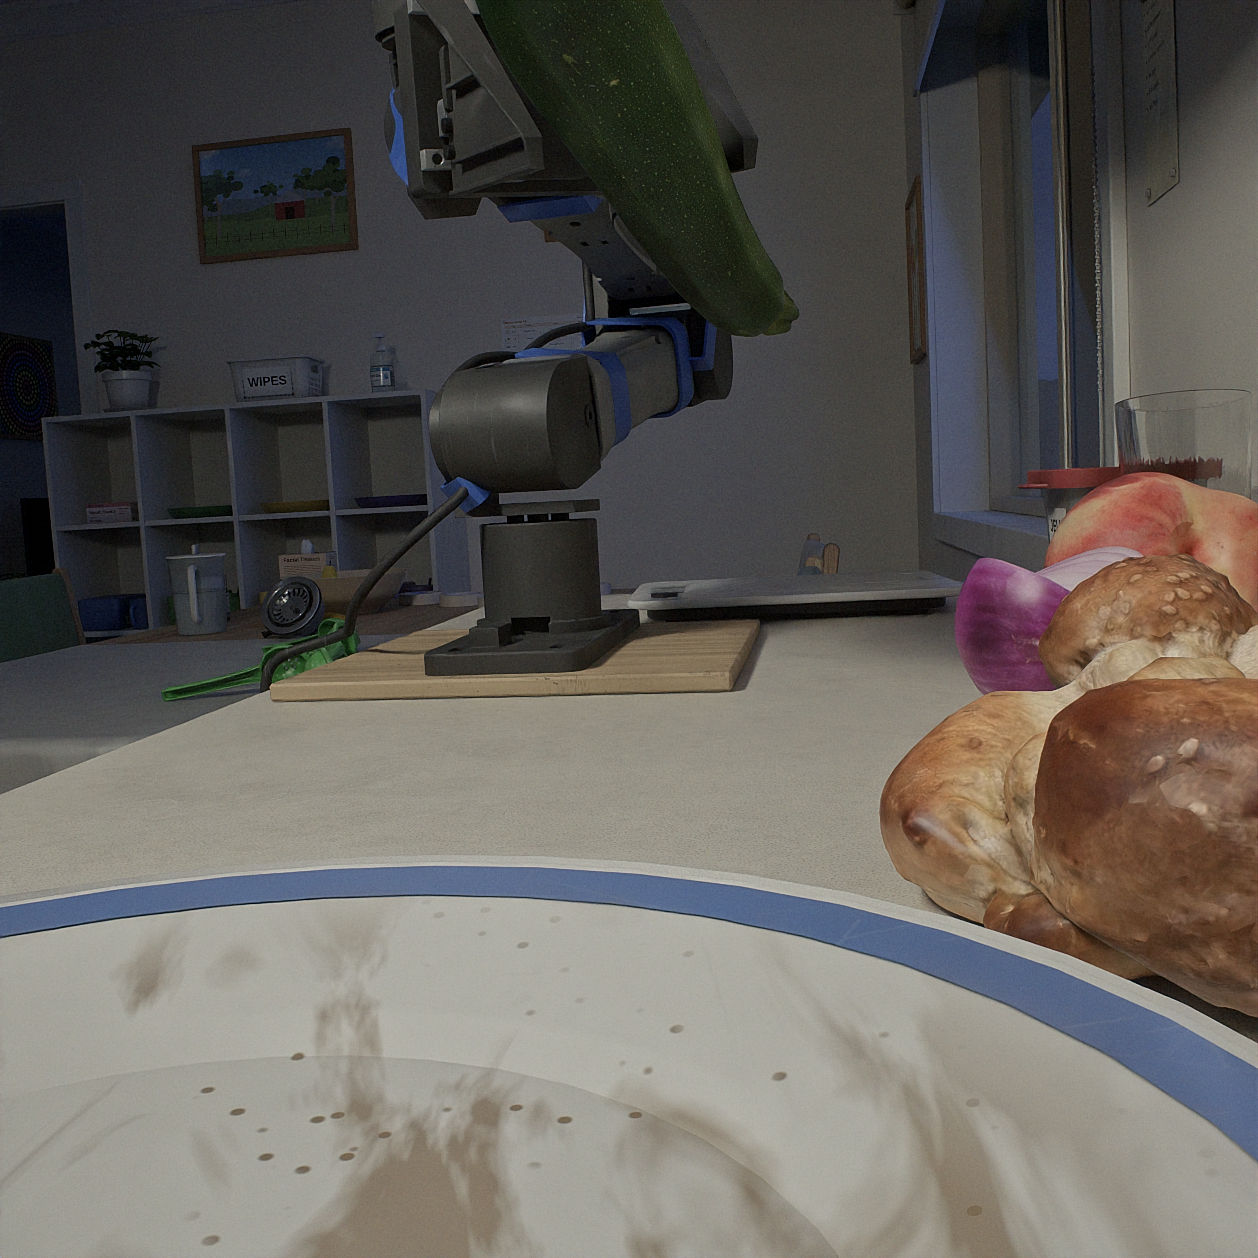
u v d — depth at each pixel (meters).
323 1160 0.156
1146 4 1.161
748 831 0.315
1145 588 0.249
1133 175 1.249
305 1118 0.167
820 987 0.180
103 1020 0.192
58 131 4.027
